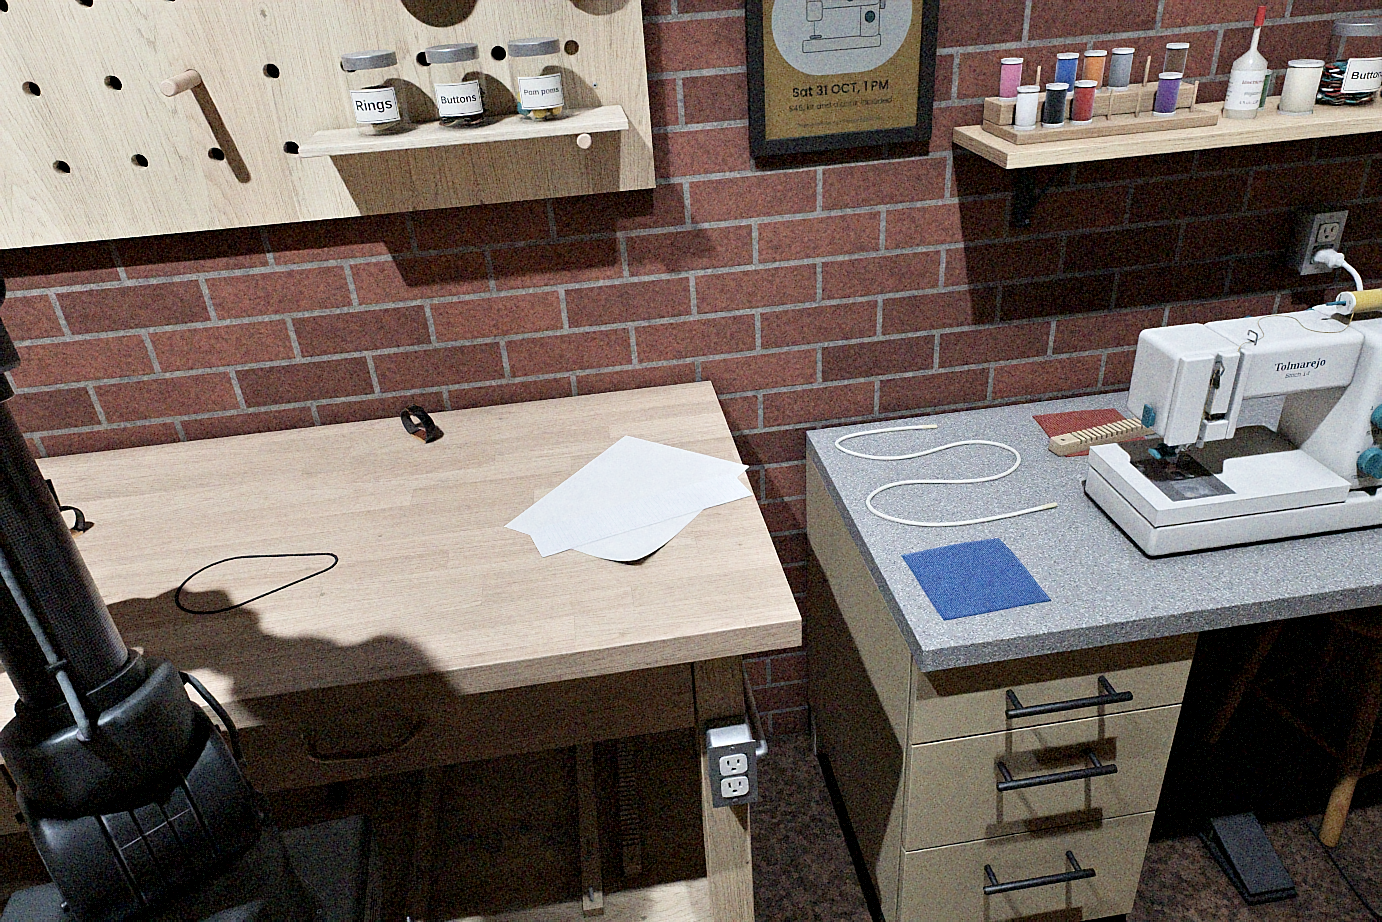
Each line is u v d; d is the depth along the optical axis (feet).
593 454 4.657
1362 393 4.121
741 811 4.205
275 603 3.756
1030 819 4.579
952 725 4.198
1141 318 5.552
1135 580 4.181
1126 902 5.010
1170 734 4.433
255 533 4.215
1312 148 5.205
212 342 4.836
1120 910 5.036
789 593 3.613
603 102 4.448
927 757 4.271
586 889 4.840
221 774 2.281
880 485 4.991
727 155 4.765
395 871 5.081
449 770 5.669
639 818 5.281
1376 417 4.107
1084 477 4.940
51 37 4.015
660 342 5.187
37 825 2.103
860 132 4.737
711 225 4.922
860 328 5.321
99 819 2.158
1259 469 4.389
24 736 2.096
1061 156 4.325
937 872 4.668
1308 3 4.831
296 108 4.274
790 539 5.936
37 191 4.284
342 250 4.713
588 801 5.323
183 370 4.882
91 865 2.109
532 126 4.100
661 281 5.025
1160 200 5.219
